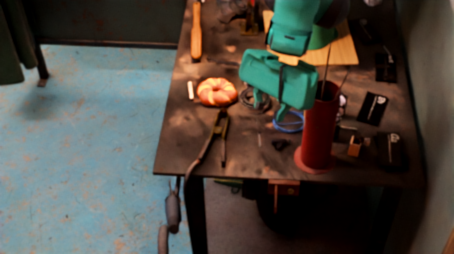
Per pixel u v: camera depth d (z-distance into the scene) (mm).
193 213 1779
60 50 3248
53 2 2761
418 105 1754
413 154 1630
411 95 1845
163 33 2848
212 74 1845
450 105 1447
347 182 1568
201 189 1695
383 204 1690
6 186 2635
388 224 1754
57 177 2668
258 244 2073
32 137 2827
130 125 2877
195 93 1790
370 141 1662
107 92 3029
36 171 2691
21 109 2951
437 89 1565
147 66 3158
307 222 2133
